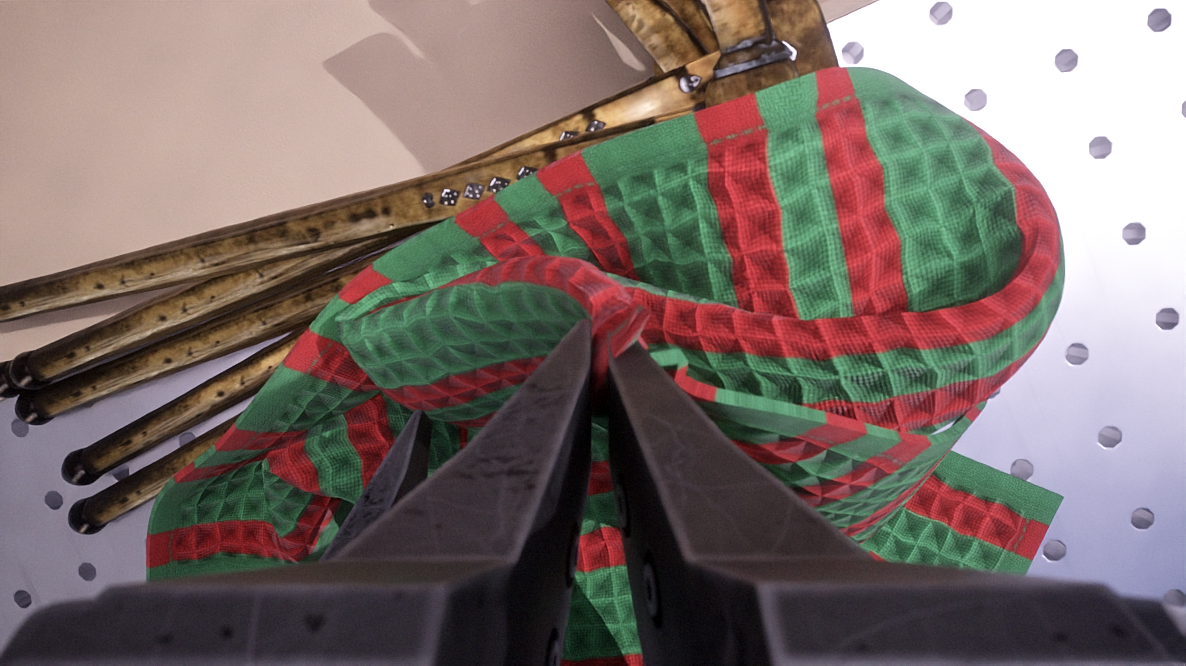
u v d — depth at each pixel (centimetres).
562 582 10.1
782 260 15.9
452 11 23.9
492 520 7.9
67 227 25.7
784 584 5.2
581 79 23.8
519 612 7.6
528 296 14.8
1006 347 15.2
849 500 17.7
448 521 7.9
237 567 25.9
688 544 7.5
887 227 16.0
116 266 21.2
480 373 18.3
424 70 24.2
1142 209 22.8
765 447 15.4
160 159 25.2
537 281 14.4
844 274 16.0
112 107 25.2
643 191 16.6
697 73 17.5
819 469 16.2
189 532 24.9
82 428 26.5
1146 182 22.8
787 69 15.3
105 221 25.6
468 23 23.9
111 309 25.8
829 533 7.6
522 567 7.6
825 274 16.0
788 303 16.2
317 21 24.3
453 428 24.4
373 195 18.8
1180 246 22.8
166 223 25.4
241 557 26.0
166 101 25.0
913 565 6.5
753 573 5.9
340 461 21.7
